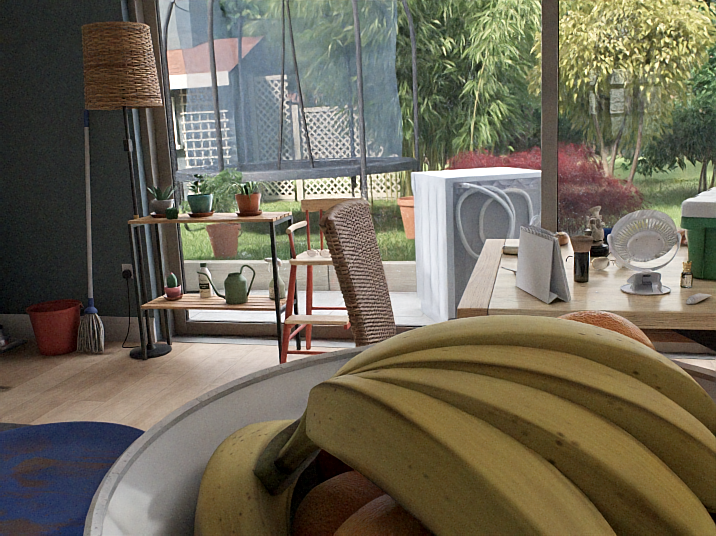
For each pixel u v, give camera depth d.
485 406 0.210
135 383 3.341
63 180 3.959
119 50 3.362
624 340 0.248
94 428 0.523
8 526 0.415
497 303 1.607
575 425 0.205
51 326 3.786
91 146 3.871
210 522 0.268
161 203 3.598
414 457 0.205
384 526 0.227
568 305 1.560
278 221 3.424
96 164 3.886
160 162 3.938
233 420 0.379
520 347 0.239
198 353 3.761
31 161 3.986
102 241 3.975
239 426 0.379
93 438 0.516
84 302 4.088
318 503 0.292
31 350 3.961
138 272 3.957
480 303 1.614
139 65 3.680
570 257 2.104
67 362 3.712
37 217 4.052
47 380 3.442
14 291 4.197
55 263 4.084
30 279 4.151
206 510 0.274
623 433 0.208
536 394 0.217
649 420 0.212
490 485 0.187
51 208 4.016
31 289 4.163
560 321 0.255
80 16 3.731
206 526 0.267
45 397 3.211
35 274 4.135
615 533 0.191
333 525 0.281
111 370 3.548
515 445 0.201
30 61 3.860
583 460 0.195
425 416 0.210
